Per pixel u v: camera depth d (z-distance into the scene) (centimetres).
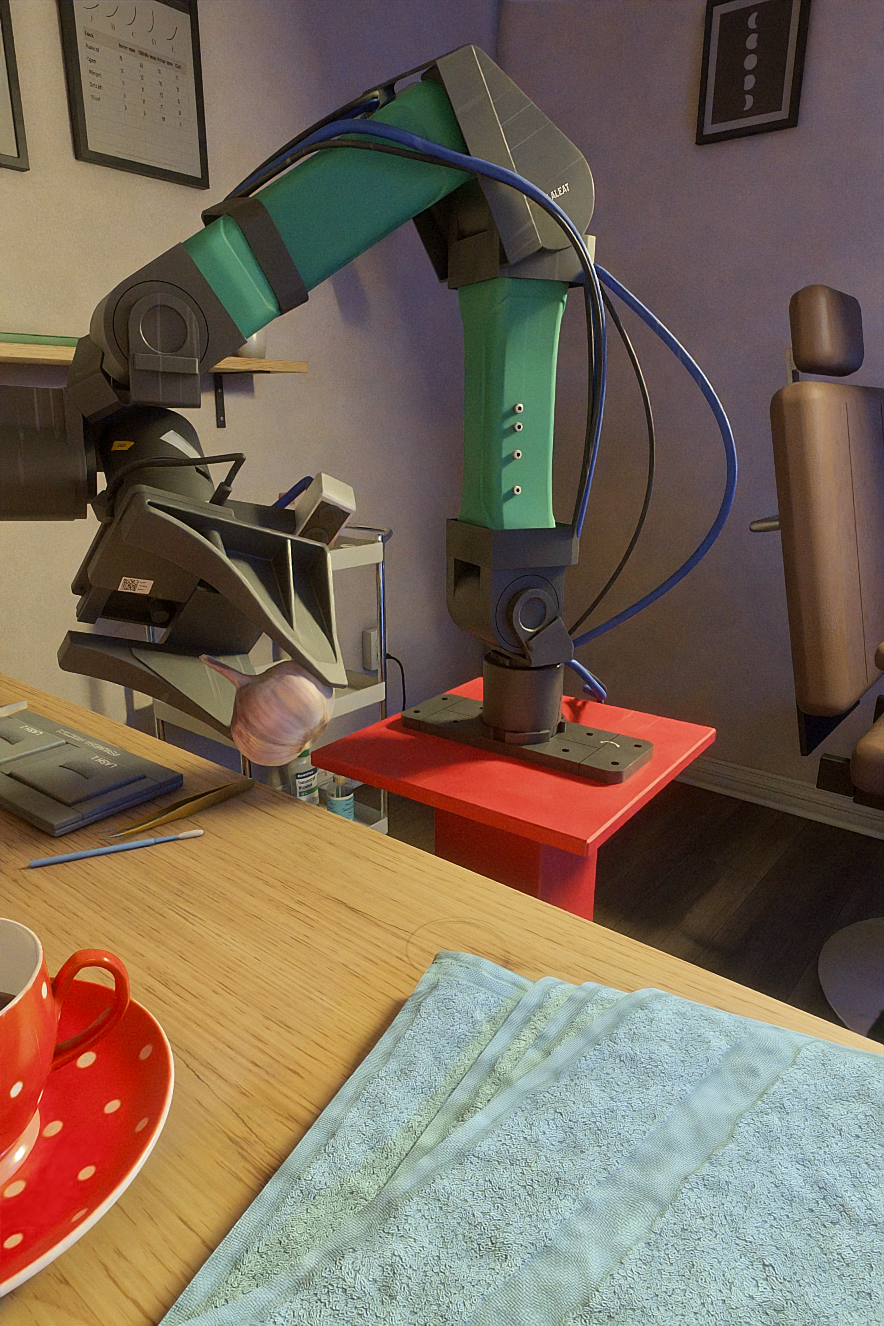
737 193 205.5
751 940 174.5
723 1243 23.8
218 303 44.5
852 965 163.2
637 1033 31.9
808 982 161.7
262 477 200.3
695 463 227.4
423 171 48.4
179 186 170.2
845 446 134.7
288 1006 37.8
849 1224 24.4
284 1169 27.4
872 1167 26.2
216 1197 28.7
